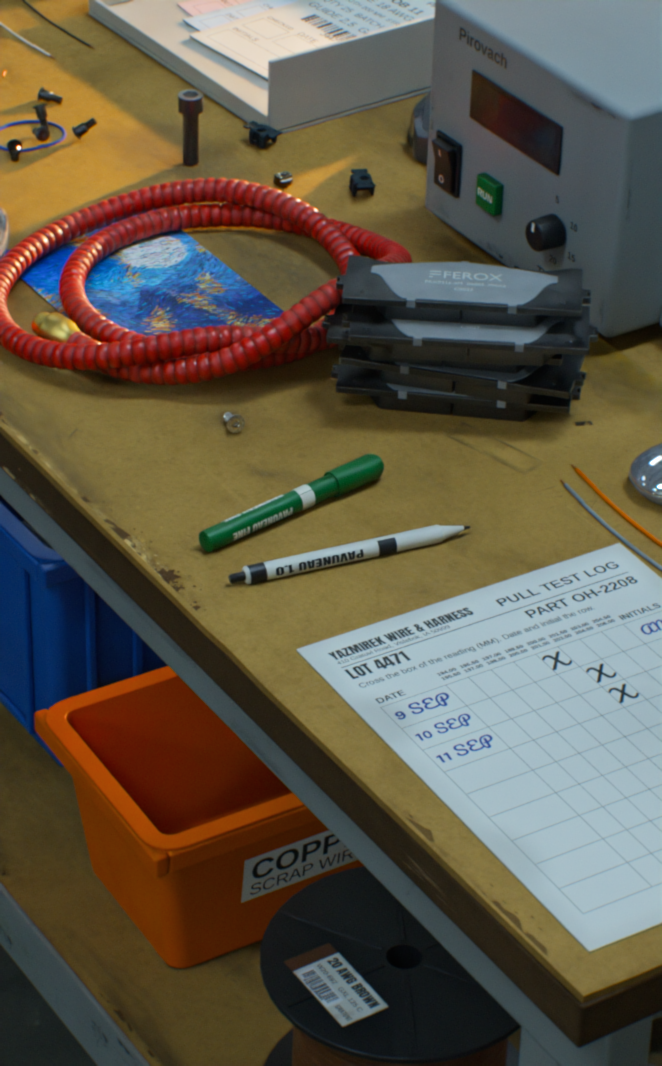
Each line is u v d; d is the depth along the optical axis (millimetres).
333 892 2071
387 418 1795
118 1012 2159
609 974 1381
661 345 1875
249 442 1769
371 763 1511
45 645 2327
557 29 1867
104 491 1720
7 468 1788
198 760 2302
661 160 1800
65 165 2070
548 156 1846
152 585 1652
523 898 1425
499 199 1907
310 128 2127
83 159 2079
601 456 1763
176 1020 2153
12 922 2268
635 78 1808
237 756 2321
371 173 2069
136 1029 2145
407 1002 1977
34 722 2392
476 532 1692
